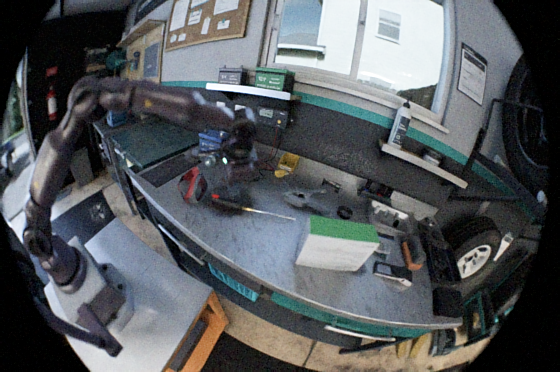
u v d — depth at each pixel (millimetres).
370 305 268
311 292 308
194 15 735
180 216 442
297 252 385
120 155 850
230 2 621
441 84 437
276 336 706
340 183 754
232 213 497
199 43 820
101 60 1147
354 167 745
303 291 309
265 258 379
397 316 225
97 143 1563
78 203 1069
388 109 575
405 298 265
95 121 168
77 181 1217
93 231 922
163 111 220
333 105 681
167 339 212
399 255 400
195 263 916
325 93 675
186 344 424
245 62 771
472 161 412
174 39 884
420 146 555
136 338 170
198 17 733
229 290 809
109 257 339
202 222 443
